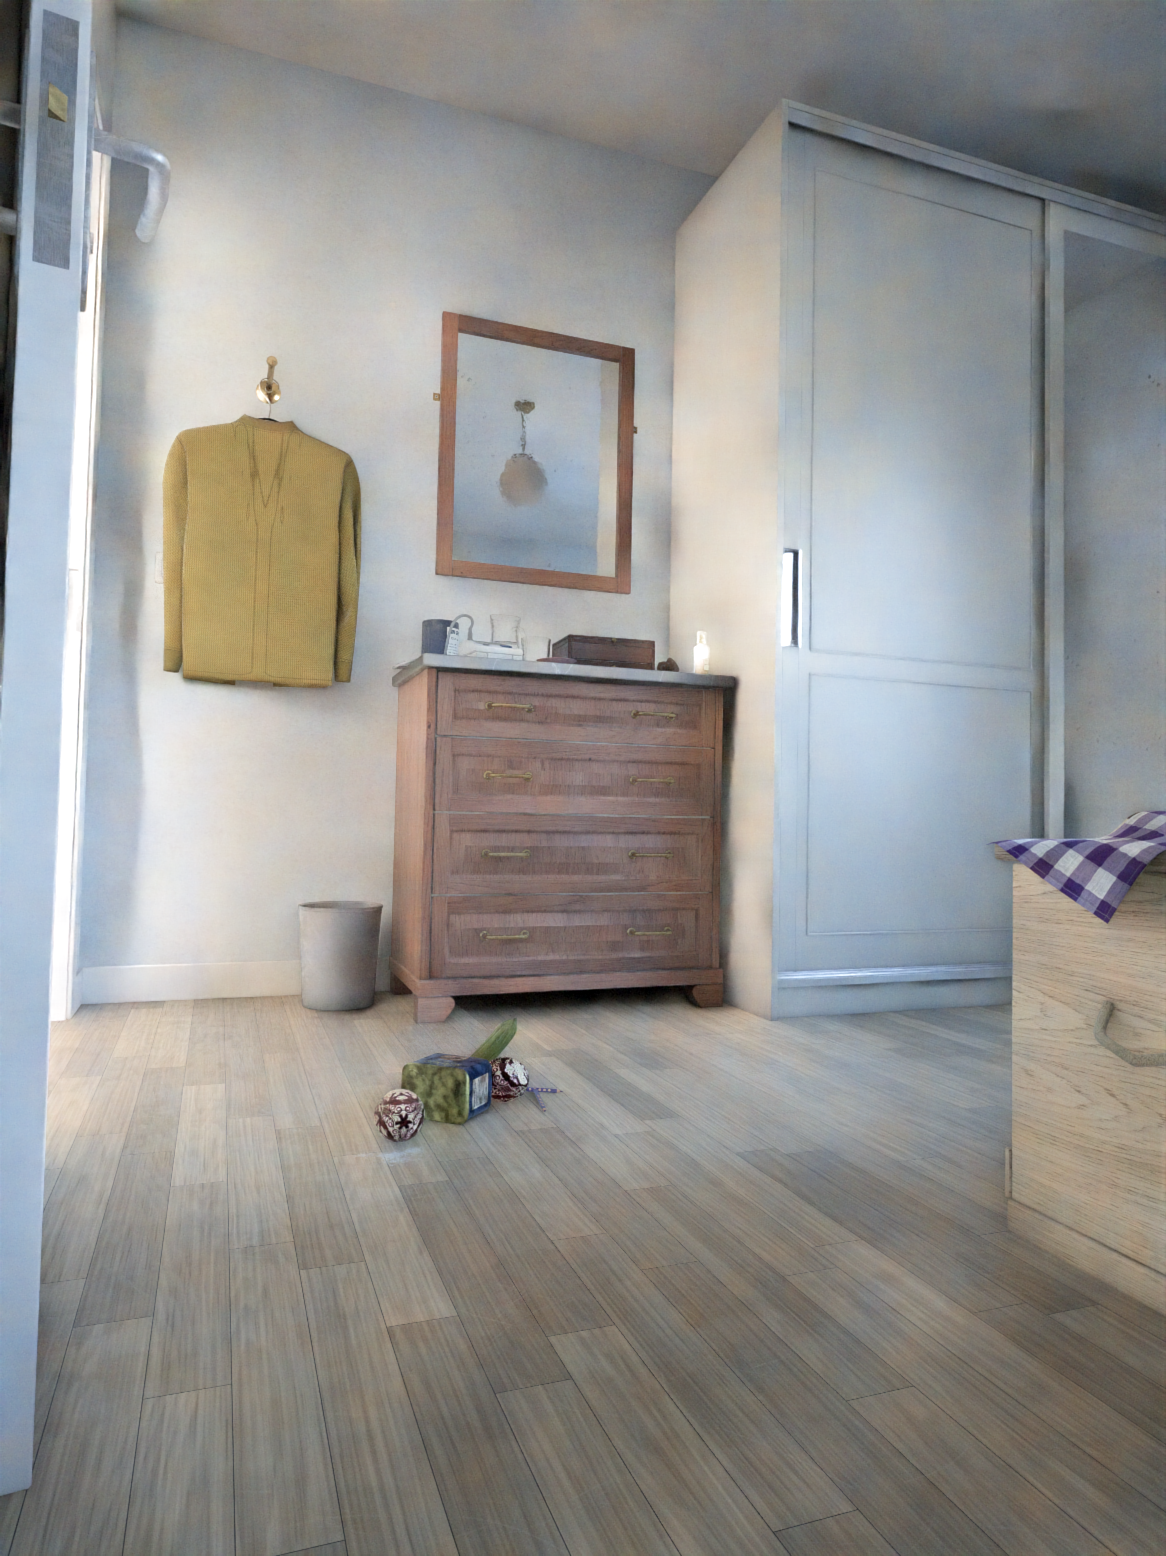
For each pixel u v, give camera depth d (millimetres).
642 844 2510
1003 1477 747
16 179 1449
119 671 2492
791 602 2521
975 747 2692
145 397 2533
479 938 2354
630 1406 827
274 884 2606
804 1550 669
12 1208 701
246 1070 1854
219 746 2569
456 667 2324
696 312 2906
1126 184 3135
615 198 3012
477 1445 773
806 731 2507
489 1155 1423
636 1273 1067
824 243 2571
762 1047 2121
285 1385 848
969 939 2665
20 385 716
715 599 2734
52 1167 1342
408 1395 837
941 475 2680
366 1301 995
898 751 2603
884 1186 1333
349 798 2681
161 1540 666
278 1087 1746
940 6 2463
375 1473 738
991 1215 1243
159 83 2568
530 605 2877
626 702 2512
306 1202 1241
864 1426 806
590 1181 1330
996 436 2751
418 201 2798
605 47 2617
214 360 2594
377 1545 666
